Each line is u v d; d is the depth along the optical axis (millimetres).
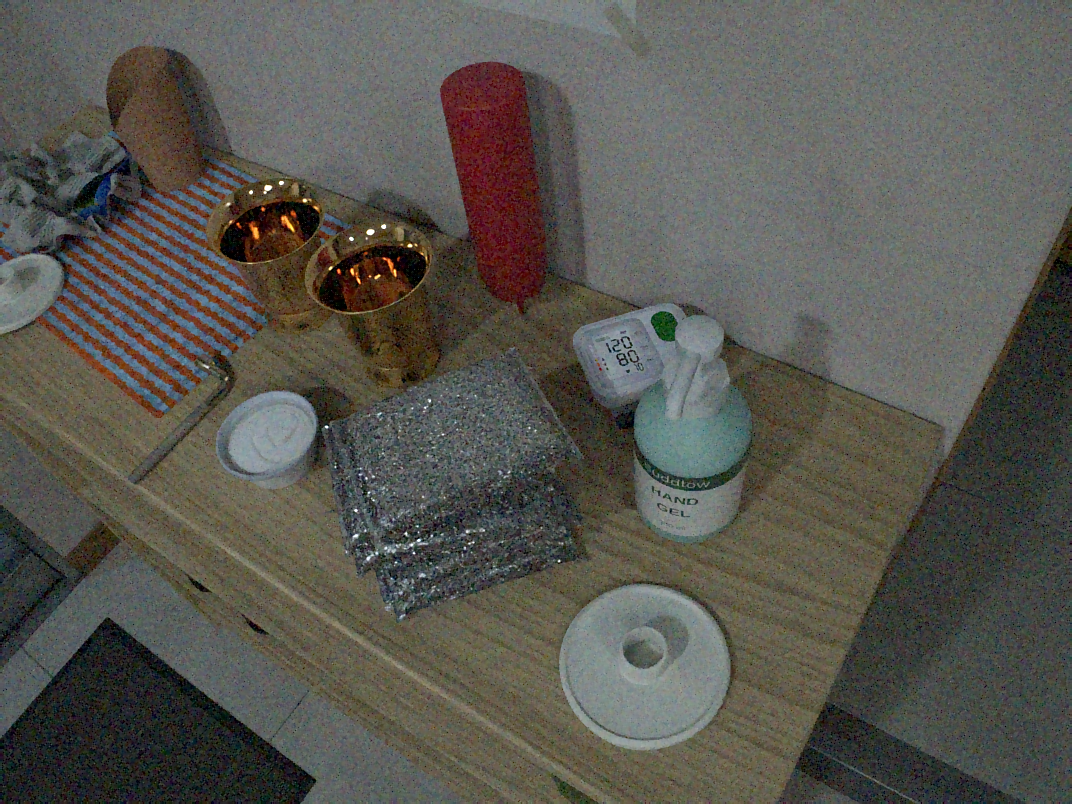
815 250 519
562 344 643
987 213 431
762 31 430
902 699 1319
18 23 914
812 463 555
